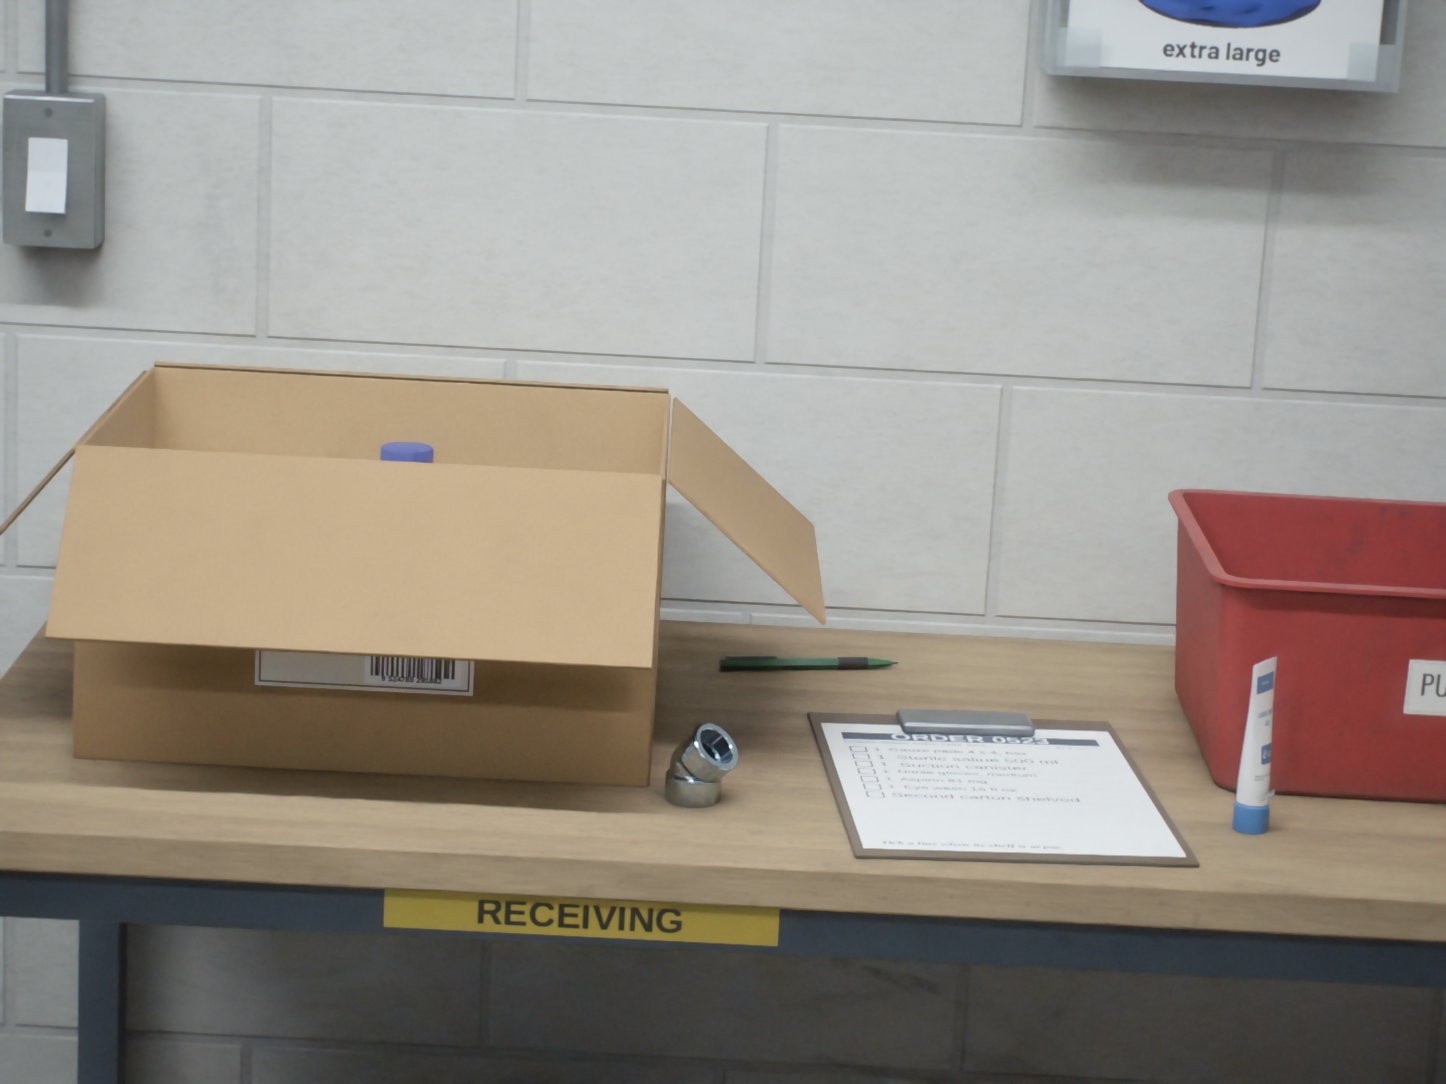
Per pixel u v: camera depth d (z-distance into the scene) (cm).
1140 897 209.3
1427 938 210.0
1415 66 256.6
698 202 259.1
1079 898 209.3
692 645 259.5
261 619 210.8
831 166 258.4
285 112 257.3
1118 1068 276.6
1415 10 255.5
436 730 222.3
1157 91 257.0
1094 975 274.6
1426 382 262.6
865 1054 276.3
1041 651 263.4
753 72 256.6
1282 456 264.0
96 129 253.8
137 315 261.2
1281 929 209.8
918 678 253.6
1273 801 227.7
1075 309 261.1
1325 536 251.7
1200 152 258.1
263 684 221.5
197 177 258.6
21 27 255.8
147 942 273.9
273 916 211.9
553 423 247.4
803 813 219.6
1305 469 264.3
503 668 221.2
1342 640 225.4
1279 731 227.5
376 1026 275.7
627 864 208.8
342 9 255.4
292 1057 276.4
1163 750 238.3
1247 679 226.4
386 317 261.2
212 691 221.6
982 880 209.0
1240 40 247.4
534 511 215.8
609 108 257.3
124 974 270.8
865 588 266.6
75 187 254.2
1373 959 212.7
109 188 258.8
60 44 254.0
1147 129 257.7
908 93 257.0
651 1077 276.8
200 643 209.7
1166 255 260.1
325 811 214.7
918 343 261.8
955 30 255.9
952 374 262.4
